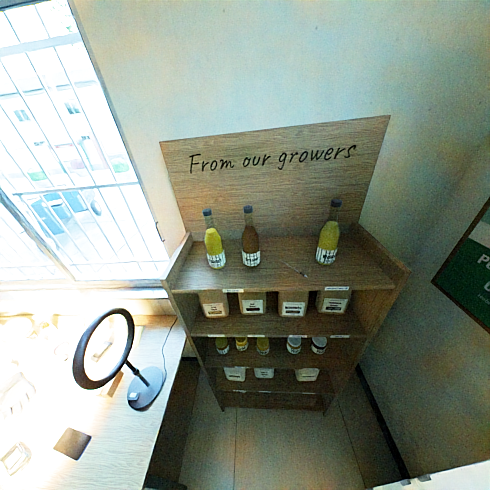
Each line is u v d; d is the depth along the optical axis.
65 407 0.901
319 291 0.779
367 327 0.727
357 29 0.502
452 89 0.558
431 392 0.870
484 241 0.632
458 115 0.592
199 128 0.657
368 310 0.714
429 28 0.493
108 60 0.569
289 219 0.800
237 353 1.012
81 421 0.849
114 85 0.603
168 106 0.626
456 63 0.527
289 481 1.112
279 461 1.181
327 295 0.755
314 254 0.729
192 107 0.624
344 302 0.756
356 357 0.825
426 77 0.547
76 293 1.297
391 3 0.473
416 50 0.517
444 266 0.767
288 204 0.761
